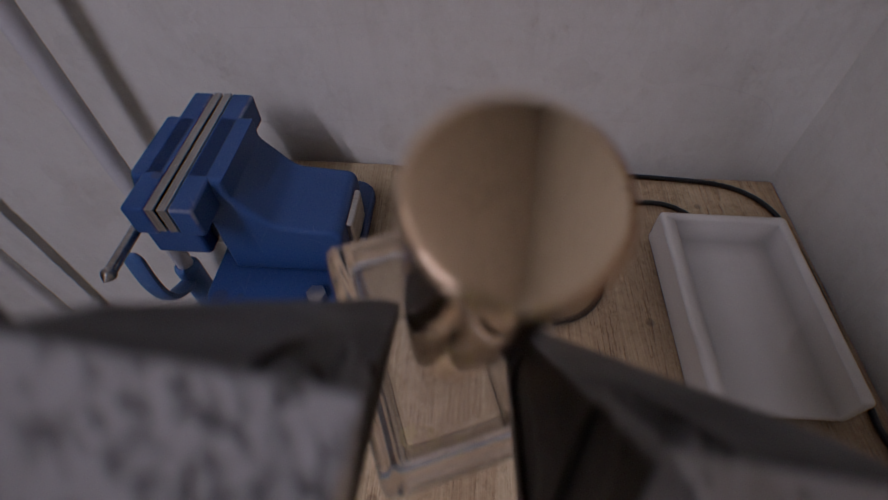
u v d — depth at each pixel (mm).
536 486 68
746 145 524
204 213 356
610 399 55
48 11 447
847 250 441
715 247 471
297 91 501
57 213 679
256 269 446
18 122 553
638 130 516
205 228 359
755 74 459
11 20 391
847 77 451
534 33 439
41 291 735
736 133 513
